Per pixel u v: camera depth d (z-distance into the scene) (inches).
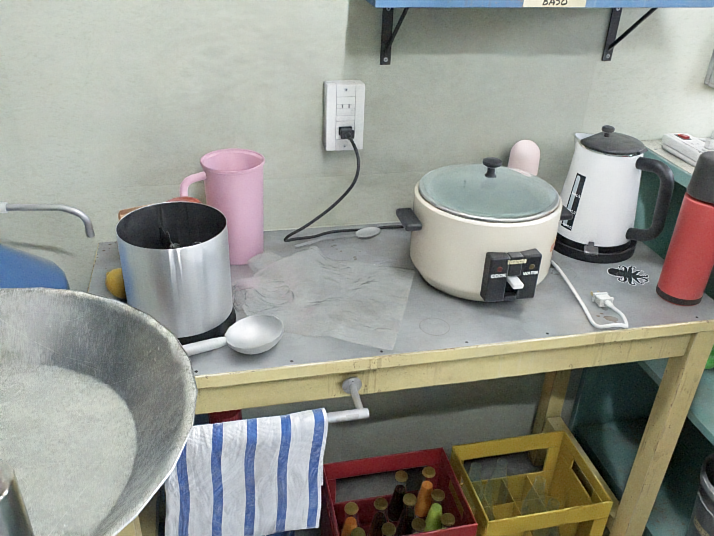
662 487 66.57
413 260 47.75
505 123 54.55
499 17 50.07
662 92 56.27
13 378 19.84
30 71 44.97
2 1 42.59
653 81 55.57
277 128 50.62
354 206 55.33
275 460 39.14
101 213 50.95
